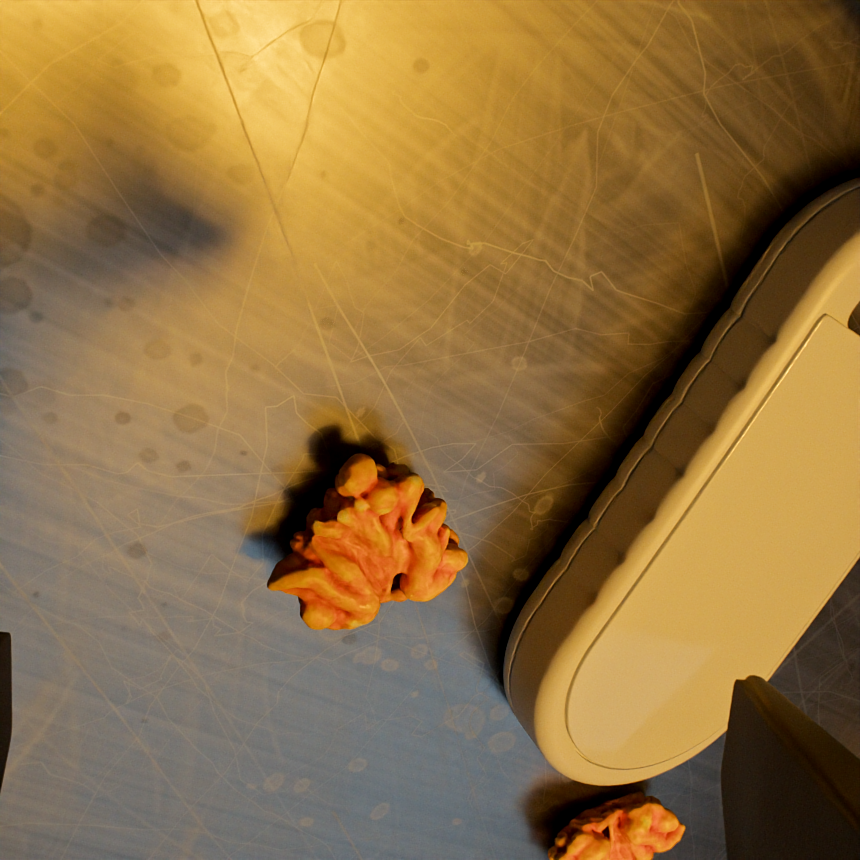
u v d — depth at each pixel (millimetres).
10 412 175
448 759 247
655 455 218
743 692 130
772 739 120
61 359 175
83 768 211
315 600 201
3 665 128
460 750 247
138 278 174
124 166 165
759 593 231
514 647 231
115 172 165
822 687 289
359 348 194
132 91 161
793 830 113
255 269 180
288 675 220
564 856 263
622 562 216
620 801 271
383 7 169
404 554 203
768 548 226
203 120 166
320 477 202
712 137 201
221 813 230
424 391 202
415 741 241
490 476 216
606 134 193
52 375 175
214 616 207
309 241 182
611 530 220
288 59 167
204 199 172
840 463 223
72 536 189
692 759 281
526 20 178
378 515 197
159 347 180
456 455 211
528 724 231
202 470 193
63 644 198
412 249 189
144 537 194
